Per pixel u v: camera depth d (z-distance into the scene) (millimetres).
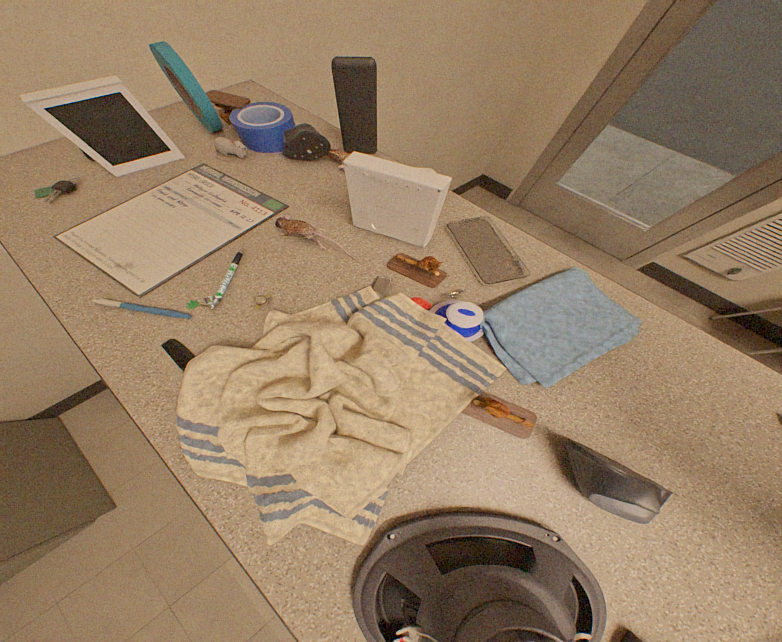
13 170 438
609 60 963
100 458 1059
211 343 315
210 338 318
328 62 637
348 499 233
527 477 261
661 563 235
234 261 355
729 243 1116
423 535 229
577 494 256
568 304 328
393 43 691
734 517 250
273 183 434
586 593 211
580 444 257
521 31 915
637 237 1363
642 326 334
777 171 907
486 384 293
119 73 458
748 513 251
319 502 246
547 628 158
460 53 840
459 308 292
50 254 367
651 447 274
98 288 345
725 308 1342
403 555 219
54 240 377
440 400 287
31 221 391
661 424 284
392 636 208
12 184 424
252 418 234
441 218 407
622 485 214
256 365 252
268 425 248
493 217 409
